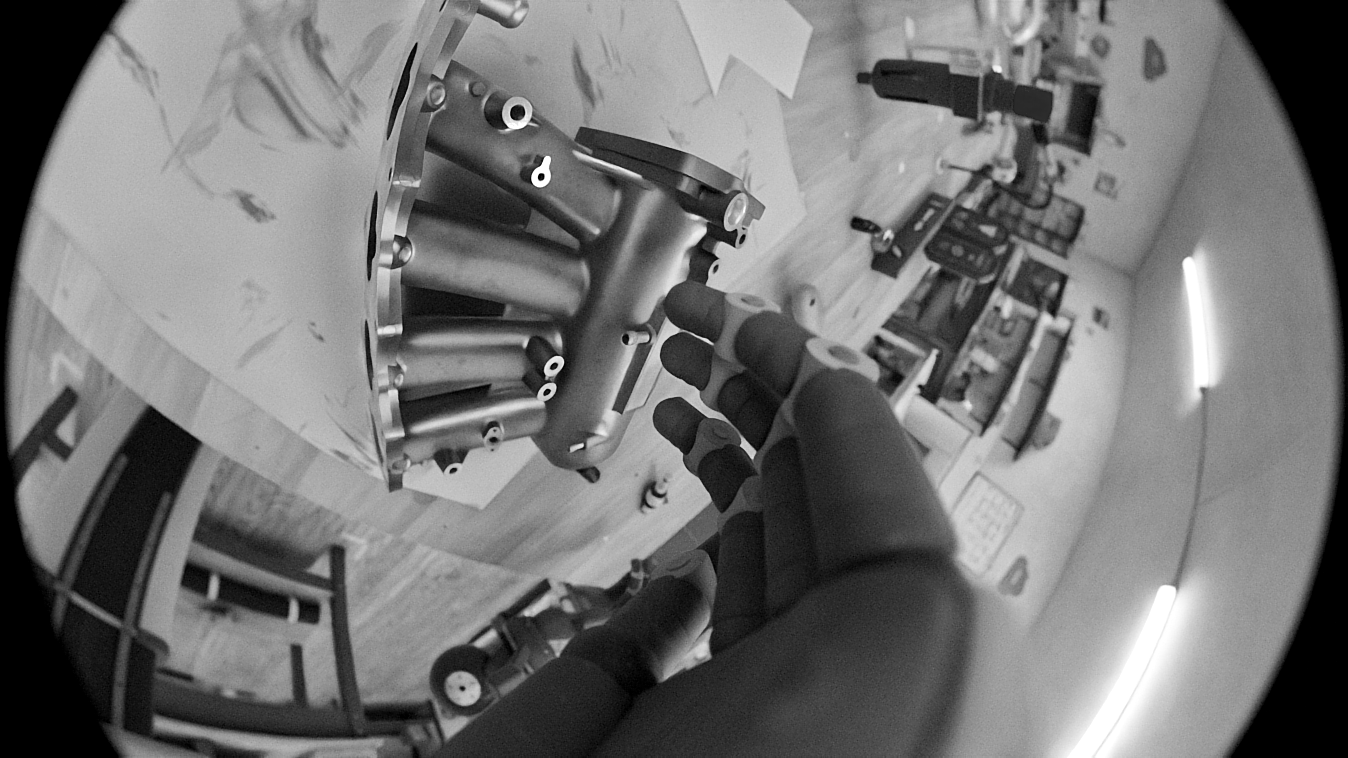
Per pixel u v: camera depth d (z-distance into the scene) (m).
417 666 1.637
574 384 0.161
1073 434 1.612
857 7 0.174
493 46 0.099
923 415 1.979
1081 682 0.521
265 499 0.673
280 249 0.088
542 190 0.111
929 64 0.161
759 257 0.275
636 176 0.116
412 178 0.075
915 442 2.101
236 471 0.573
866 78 0.214
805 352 0.052
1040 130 0.217
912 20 0.208
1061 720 0.466
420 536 0.215
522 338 0.147
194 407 0.077
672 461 0.366
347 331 0.127
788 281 0.319
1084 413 1.628
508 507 0.258
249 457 0.108
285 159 0.072
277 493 0.702
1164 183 0.987
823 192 0.280
